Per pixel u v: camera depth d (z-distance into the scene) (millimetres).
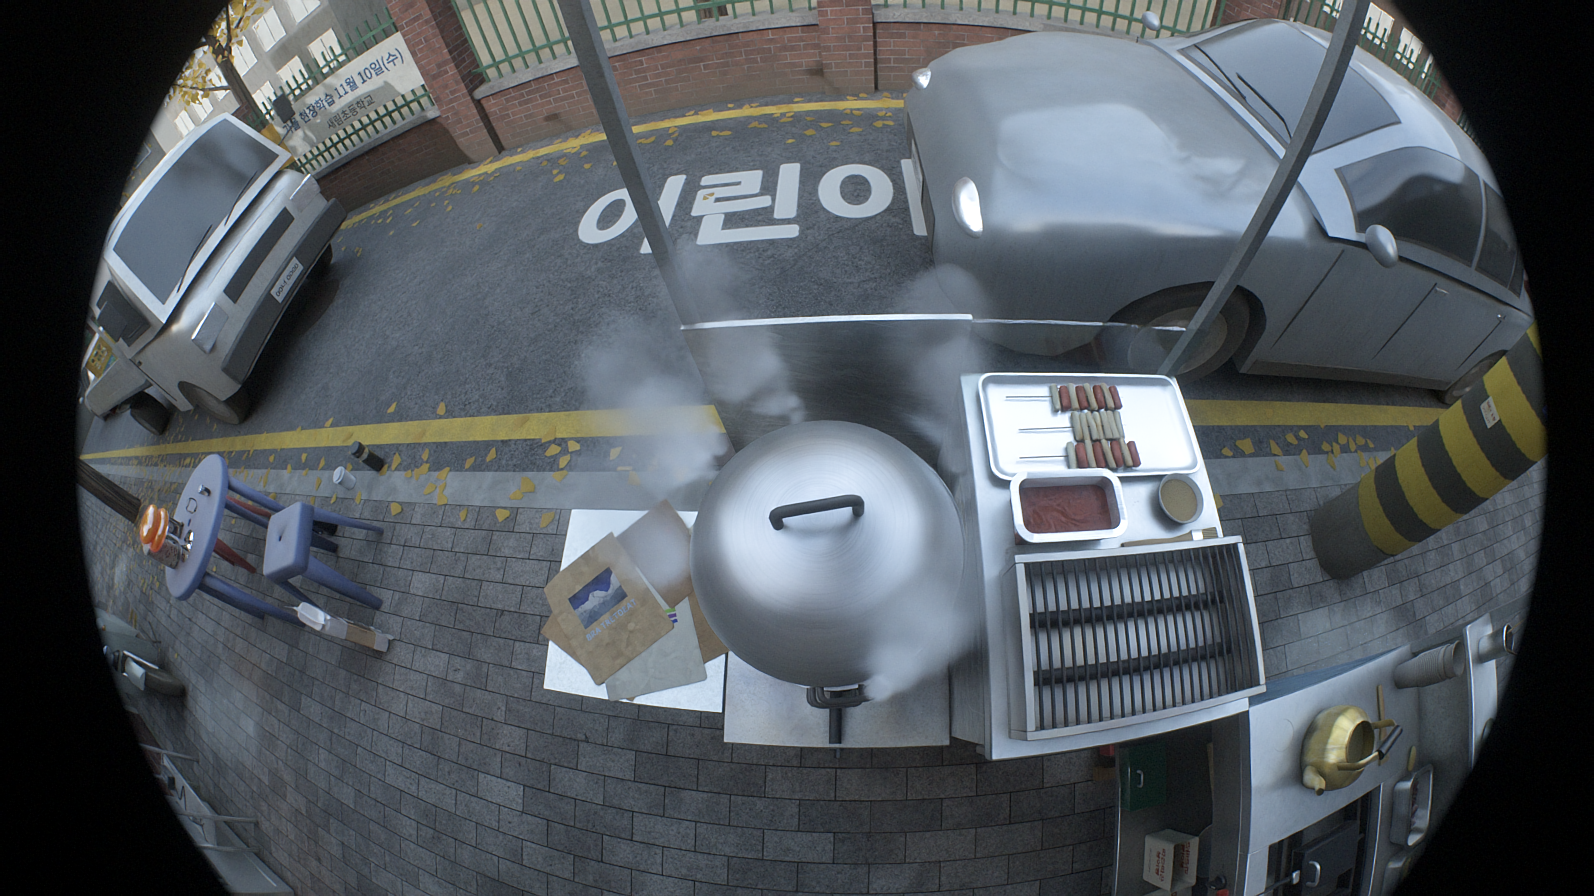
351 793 1229
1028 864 1094
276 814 1107
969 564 804
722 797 1282
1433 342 1159
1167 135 1260
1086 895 1007
